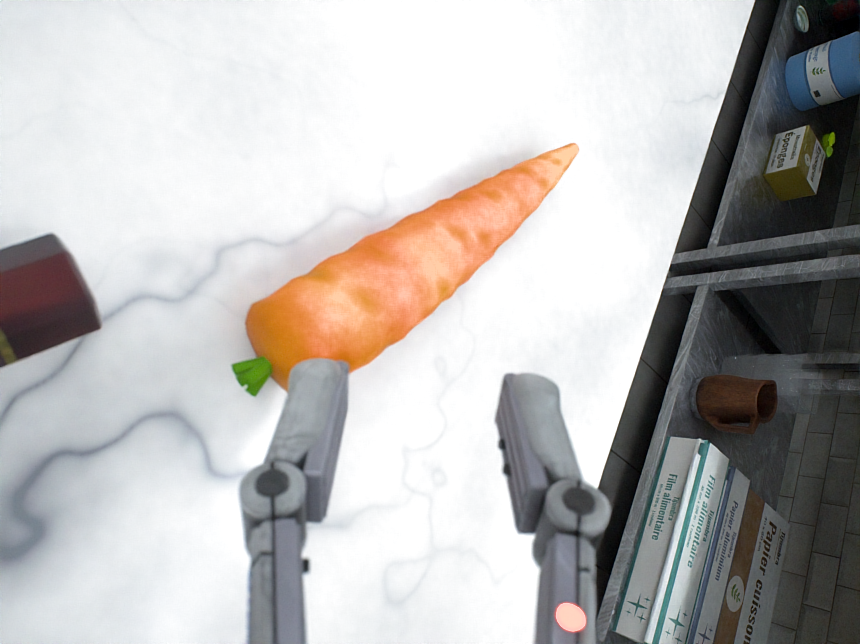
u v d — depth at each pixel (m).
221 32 0.186
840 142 2.321
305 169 0.200
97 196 0.163
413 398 0.220
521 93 0.263
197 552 0.173
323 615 0.194
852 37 1.917
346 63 0.212
